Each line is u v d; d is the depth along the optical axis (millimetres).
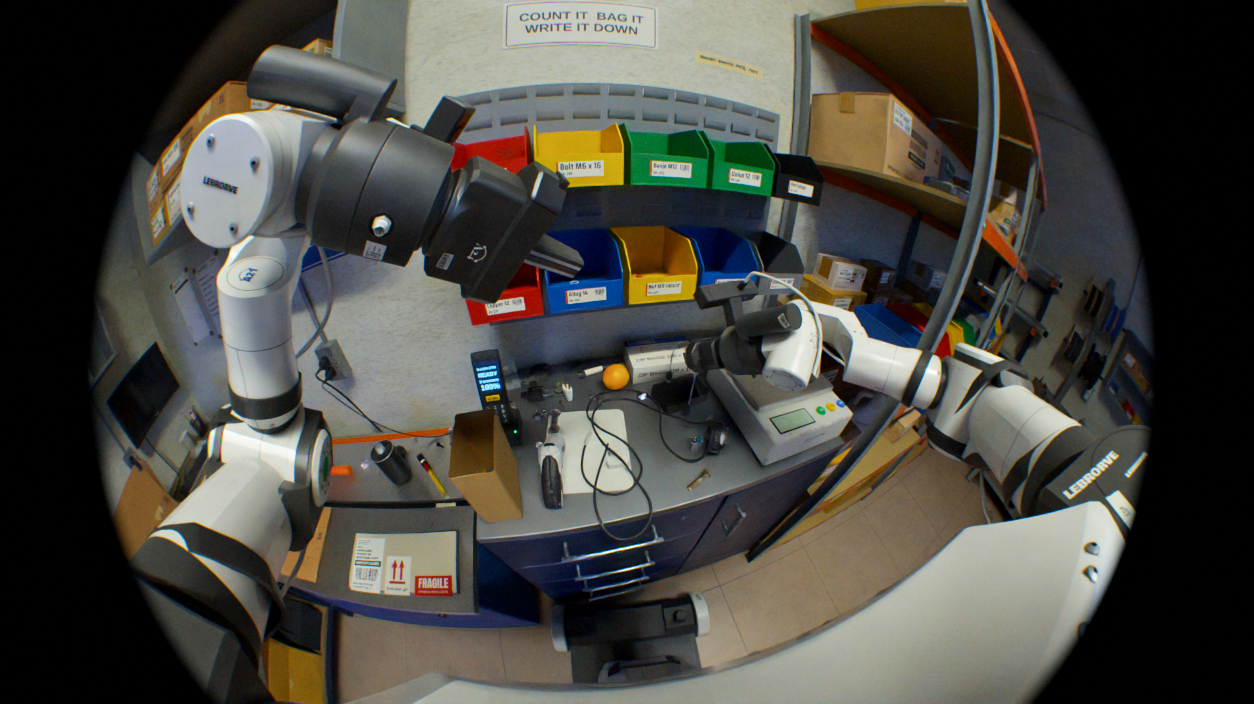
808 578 1005
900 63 294
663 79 464
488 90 405
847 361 325
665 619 802
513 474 511
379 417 820
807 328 342
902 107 300
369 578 417
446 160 123
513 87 405
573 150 518
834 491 805
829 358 848
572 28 349
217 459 78
